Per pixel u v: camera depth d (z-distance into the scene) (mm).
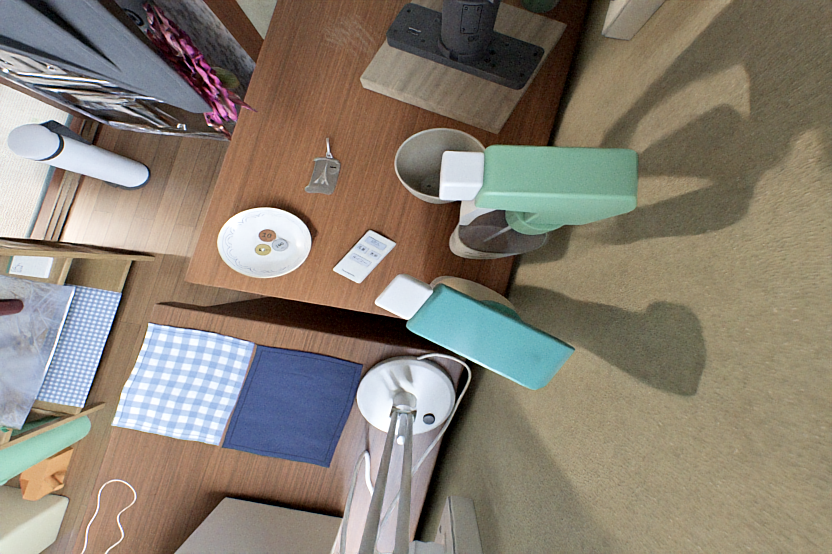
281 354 306
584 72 271
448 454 351
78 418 991
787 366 67
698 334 90
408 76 283
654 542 85
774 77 90
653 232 122
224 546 247
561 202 85
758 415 70
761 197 84
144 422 305
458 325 77
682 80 132
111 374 1022
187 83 120
